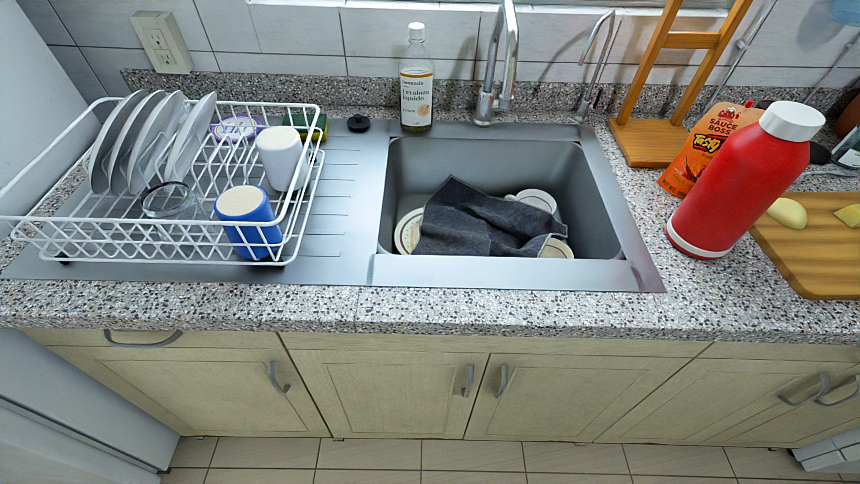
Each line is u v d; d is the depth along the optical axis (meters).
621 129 0.941
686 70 0.952
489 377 0.878
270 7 0.857
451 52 0.924
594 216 0.830
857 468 1.213
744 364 0.811
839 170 0.871
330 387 0.930
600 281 0.671
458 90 0.976
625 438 1.205
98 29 0.897
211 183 0.770
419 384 0.912
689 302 0.651
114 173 0.694
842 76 0.963
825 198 0.795
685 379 0.872
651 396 0.950
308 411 1.058
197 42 0.914
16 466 0.903
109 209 0.718
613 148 0.918
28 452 0.812
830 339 0.637
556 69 0.952
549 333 0.635
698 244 0.686
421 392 0.949
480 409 1.035
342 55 0.933
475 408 1.029
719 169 0.612
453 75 0.965
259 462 1.285
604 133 0.956
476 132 0.944
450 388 0.925
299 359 0.817
